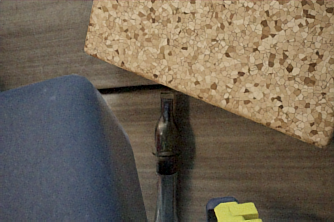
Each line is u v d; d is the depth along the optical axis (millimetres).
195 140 220
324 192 200
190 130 220
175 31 179
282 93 168
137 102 228
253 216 180
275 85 168
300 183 203
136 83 226
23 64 251
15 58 253
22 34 247
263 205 213
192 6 174
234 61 172
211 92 179
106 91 247
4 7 248
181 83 183
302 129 168
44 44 242
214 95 179
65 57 239
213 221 179
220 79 176
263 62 168
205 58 177
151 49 185
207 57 176
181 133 222
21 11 243
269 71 168
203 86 180
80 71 237
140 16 184
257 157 209
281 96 168
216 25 172
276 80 167
